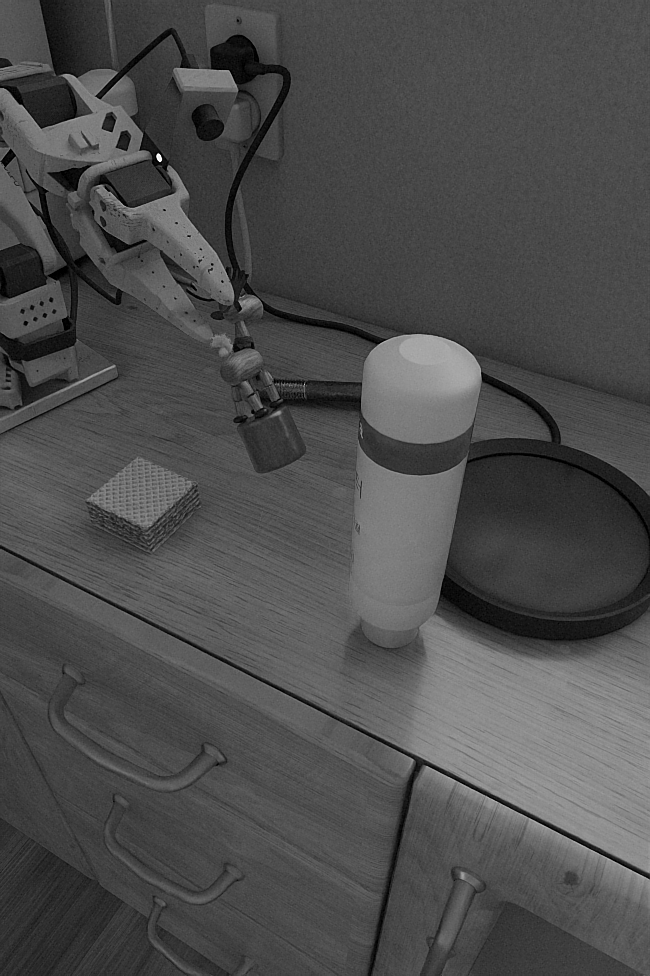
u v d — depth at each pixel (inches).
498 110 23.26
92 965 40.62
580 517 21.11
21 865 44.34
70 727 20.42
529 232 25.08
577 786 15.98
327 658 18.25
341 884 21.53
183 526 21.46
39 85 16.11
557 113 22.50
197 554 20.68
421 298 28.67
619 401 26.33
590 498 21.70
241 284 16.56
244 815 22.55
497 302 27.20
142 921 42.25
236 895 27.73
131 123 16.73
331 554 20.76
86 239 16.24
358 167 26.71
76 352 26.84
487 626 19.04
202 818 24.15
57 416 25.15
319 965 28.33
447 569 19.34
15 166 28.13
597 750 16.59
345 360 27.96
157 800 25.42
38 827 38.81
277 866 23.32
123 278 16.87
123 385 26.53
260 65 24.98
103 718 23.01
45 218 17.52
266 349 28.42
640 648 18.62
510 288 26.63
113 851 26.19
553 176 23.63
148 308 30.54
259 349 28.41
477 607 18.87
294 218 29.33
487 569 19.62
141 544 20.59
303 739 17.07
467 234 26.21
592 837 15.19
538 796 15.80
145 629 18.86
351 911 22.43
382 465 14.18
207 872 27.80
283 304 30.97
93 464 23.38
